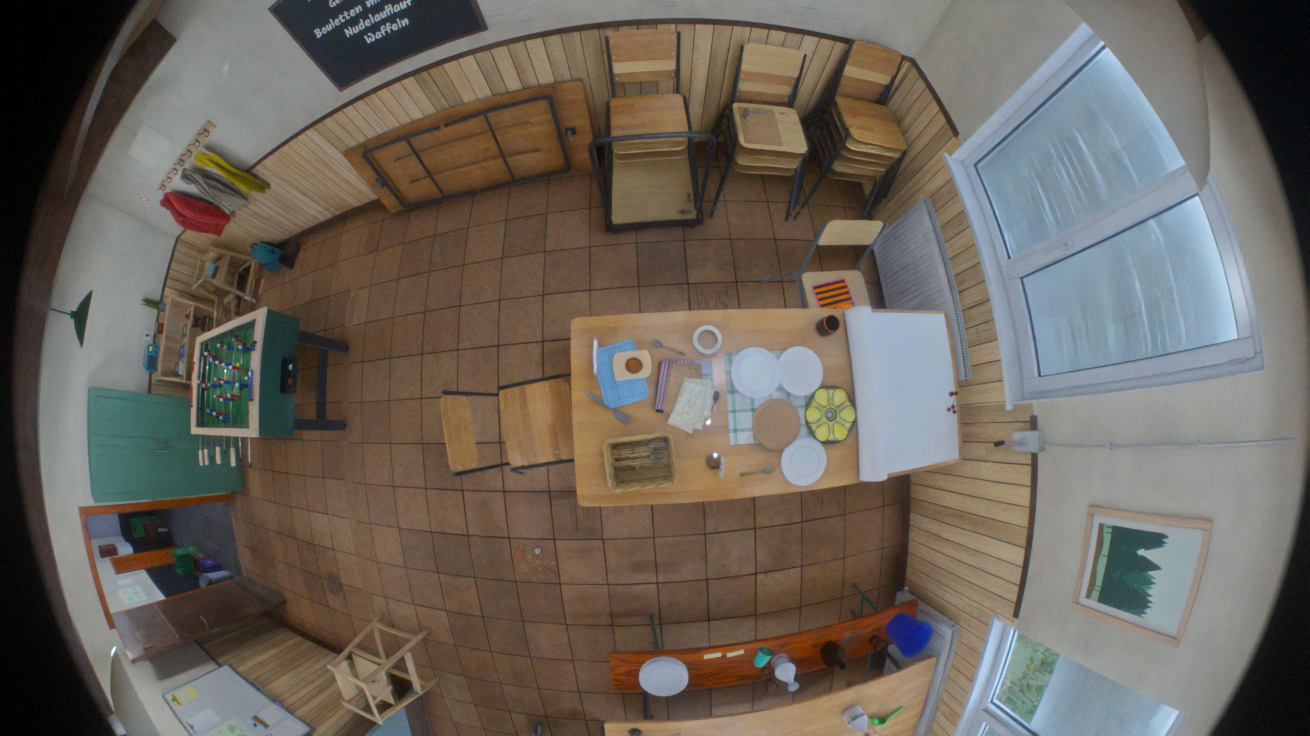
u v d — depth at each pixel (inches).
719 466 49.06
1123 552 18.49
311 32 24.69
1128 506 19.68
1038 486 38.73
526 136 75.75
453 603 78.54
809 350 55.29
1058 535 32.43
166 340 48.80
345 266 88.58
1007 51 25.14
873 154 63.42
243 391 53.05
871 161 66.40
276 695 37.81
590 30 49.56
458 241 88.88
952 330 58.17
